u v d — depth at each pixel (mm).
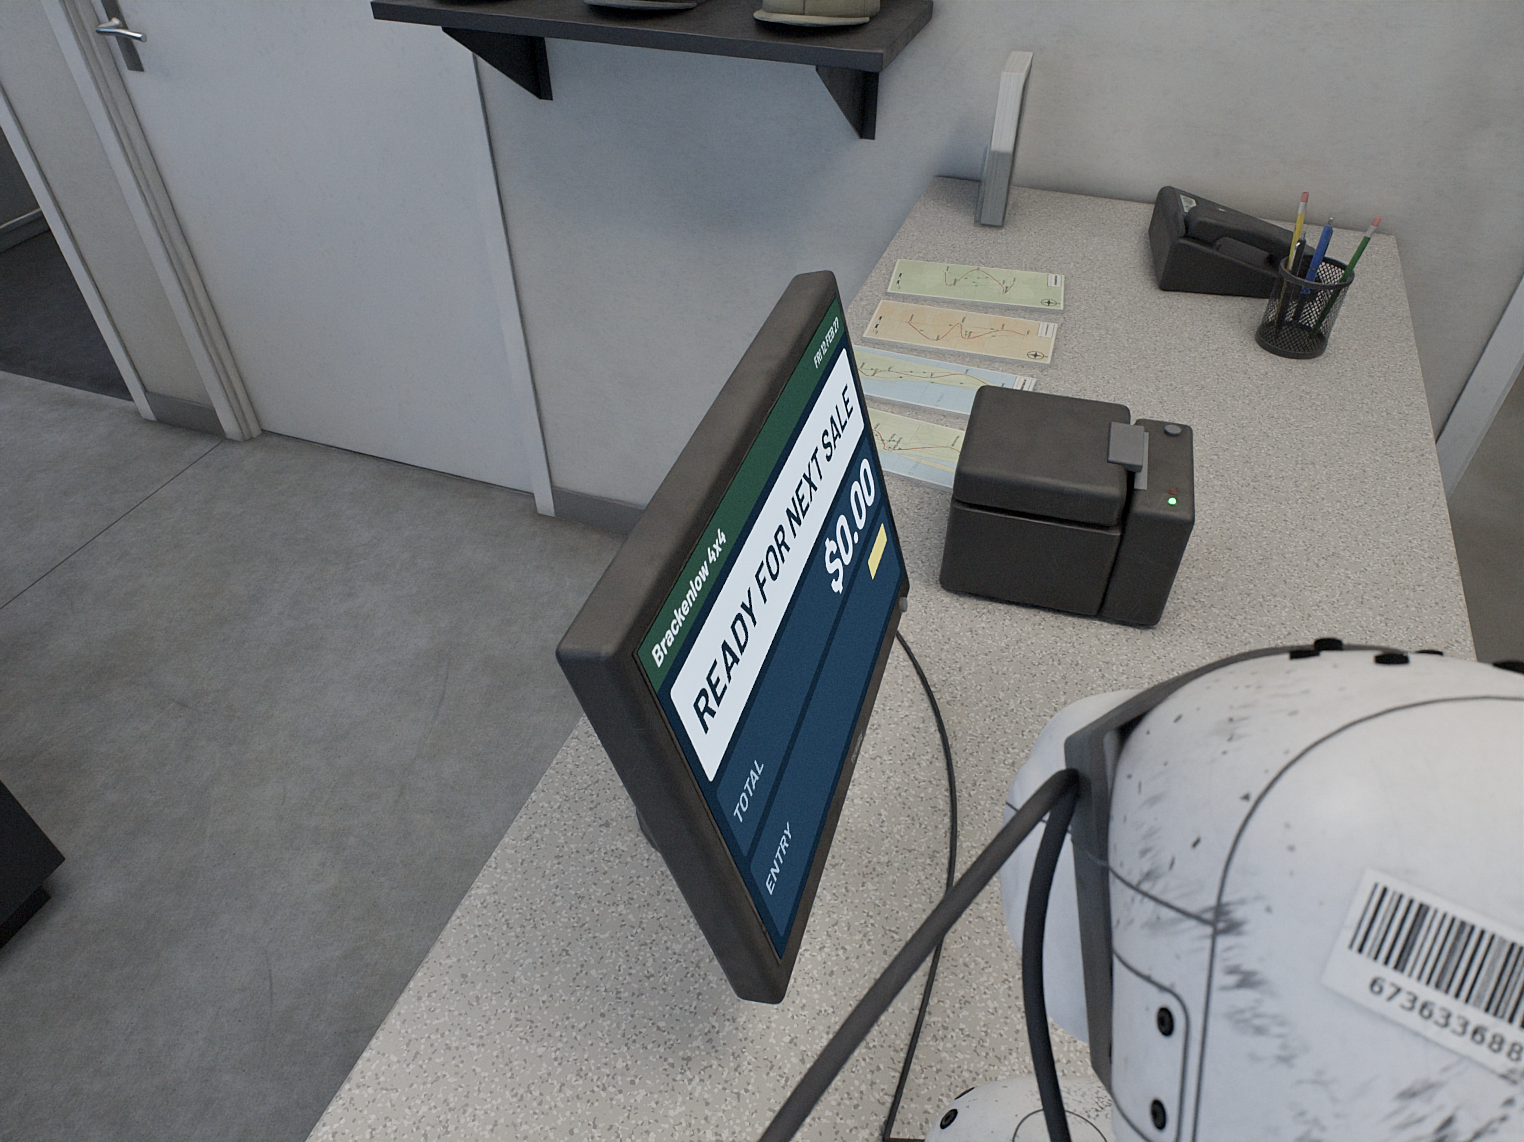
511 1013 656
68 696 2123
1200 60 1466
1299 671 141
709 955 684
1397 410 1165
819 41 1382
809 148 1746
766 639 547
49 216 2495
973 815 765
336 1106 614
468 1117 609
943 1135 352
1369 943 109
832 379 648
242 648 2223
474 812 1907
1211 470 1083
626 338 2136
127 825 1889
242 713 2087
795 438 589
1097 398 1187
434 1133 603
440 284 2281
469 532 2510
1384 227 1520
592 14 1489
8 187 3657
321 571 2407
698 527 479
